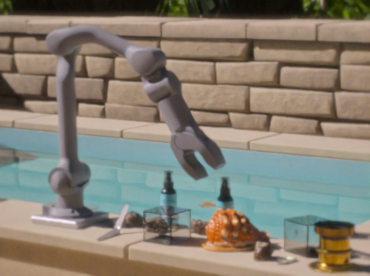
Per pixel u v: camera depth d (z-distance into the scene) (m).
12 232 2.588
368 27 4.390
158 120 5.102
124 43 2.506
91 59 5.265
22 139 4.601
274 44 4.673
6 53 5.661
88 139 4.392
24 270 2.625
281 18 9.671
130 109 5.168
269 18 9.631
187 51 4.928
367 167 3.695
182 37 4.938
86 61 5.287
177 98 2.472
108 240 2.440
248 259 2.262
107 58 5.218
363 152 3.697
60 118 2.587
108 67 5.209
